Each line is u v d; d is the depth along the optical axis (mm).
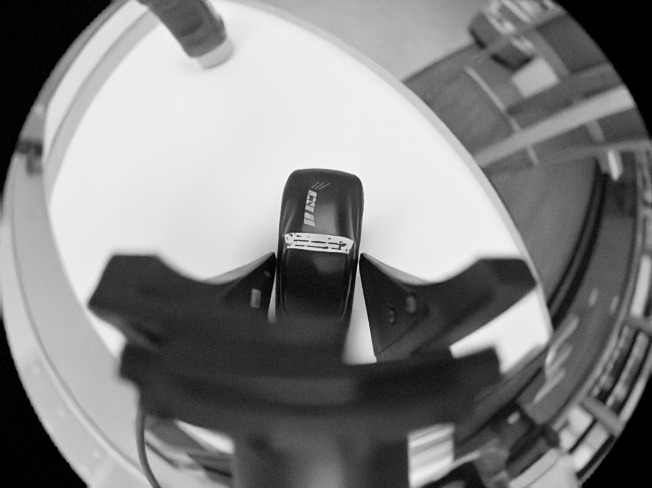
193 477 578
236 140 167
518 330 212
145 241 174
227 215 176
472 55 892
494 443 737
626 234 510
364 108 168
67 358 406
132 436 496
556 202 1081
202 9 62
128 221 169
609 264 661
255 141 168
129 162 158
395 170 178
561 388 612
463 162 179
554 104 946
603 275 698
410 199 182
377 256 187
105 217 164
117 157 155
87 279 173
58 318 466
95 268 172
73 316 609
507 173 1034
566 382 605
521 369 199
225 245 180
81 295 175
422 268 191
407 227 185
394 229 185
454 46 881
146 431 527
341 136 171
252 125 165
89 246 167
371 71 161
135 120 150
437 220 185
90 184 154
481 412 200
